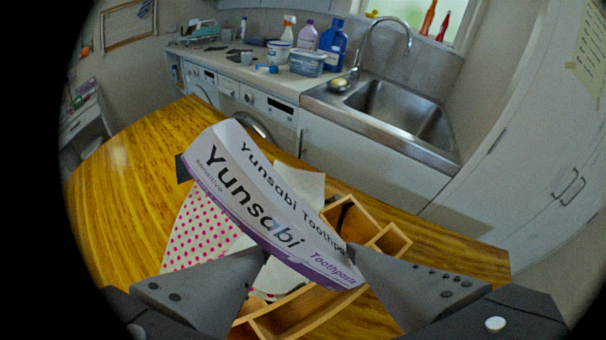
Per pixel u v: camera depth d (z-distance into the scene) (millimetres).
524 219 418
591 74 123
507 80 328
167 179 297
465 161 441
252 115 758
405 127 1007
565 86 199
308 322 145
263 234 97
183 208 268
